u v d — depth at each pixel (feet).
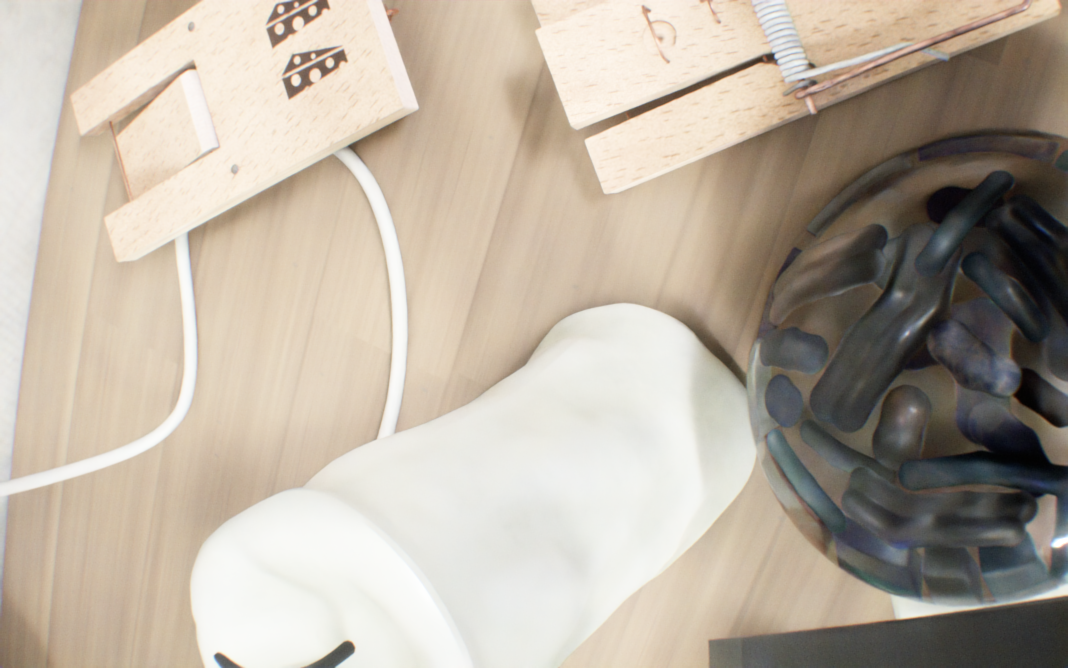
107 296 0.973
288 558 0.413
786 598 0.702
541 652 0.439
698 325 0.705
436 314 0.801
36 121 0.965
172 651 1.008
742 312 0.690
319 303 0.851
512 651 0.423
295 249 0.855
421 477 0.456
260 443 0.905
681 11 0.646
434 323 0.803
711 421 0.661
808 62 0.613
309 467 0.882
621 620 0.765
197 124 0.804
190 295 0.909
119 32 0.921
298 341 0.868
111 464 0.908
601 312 0.713
